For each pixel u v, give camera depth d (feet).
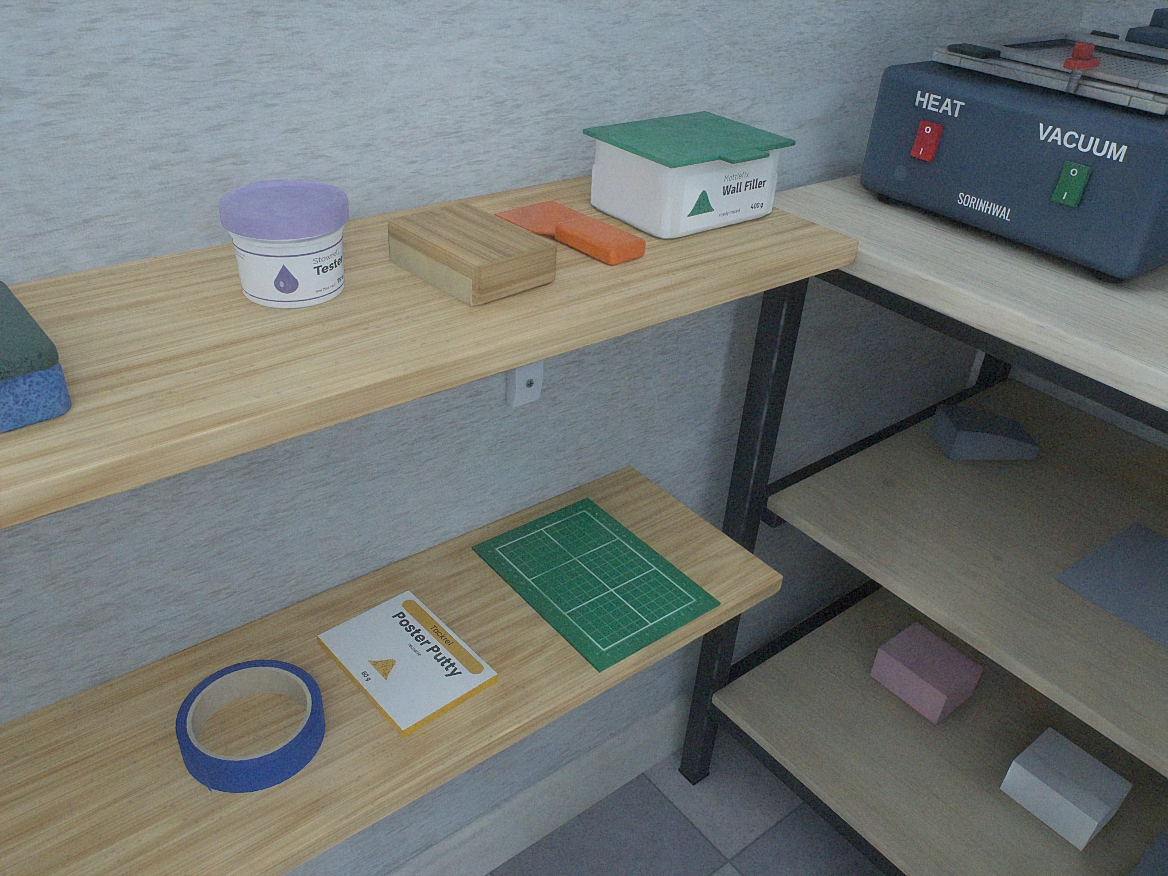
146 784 1.998
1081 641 2.793
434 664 2.303
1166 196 2.184
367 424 2.374
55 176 1.669
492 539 2.751
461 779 3.390
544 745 3.642
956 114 2.504
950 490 3.430
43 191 1.668
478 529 2.800
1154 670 2.706
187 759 1.994
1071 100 2.375
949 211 2.611
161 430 1.322
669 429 3.192
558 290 1.807
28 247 1.695
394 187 2.110
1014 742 3.673
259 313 1.652
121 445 1.286
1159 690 2.639
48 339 1.312
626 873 3.766
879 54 2.965
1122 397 2.150
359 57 1.919
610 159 2.095
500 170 2.268
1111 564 3.109
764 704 3.771
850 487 3.410
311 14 1.818
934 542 3.162
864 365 3.831
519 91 2.198
